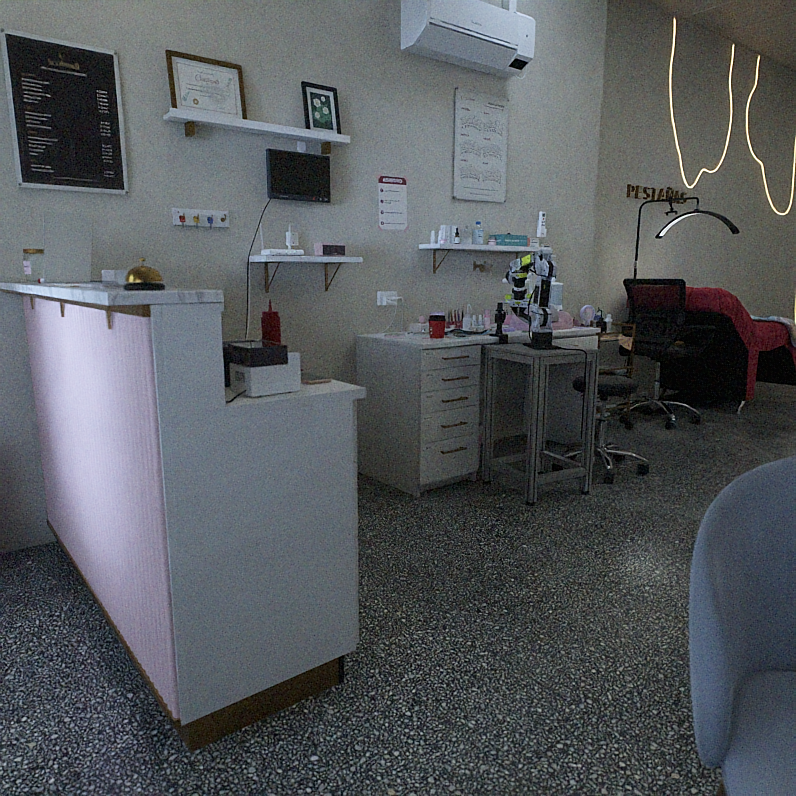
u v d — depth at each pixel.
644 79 4.767
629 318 4.640
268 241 2.982
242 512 1.444
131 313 1.299
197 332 1.314
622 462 3.690
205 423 1.356
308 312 3.173
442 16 3.144
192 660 1.425
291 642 1.586
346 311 3.312
